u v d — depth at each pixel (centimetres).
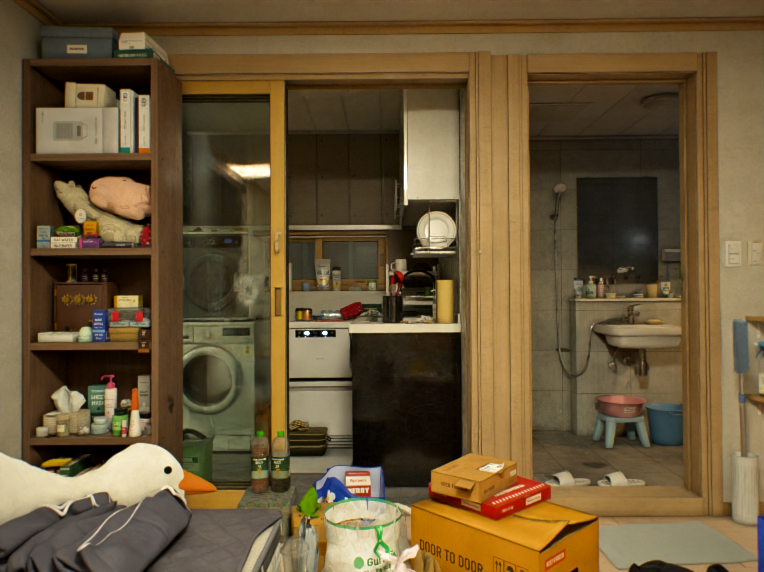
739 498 260.0
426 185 313.1
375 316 401.3
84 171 266.2
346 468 264.1
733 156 272.4
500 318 271.2
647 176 435.6
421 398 311.7
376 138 451.1
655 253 435.1
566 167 436.9
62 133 246.0
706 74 271.2
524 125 272.1
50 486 181.3
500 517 190.3
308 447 365.9
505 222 271.8
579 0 252.4
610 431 387.6
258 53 274.3
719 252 271.9
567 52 273.5
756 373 271.0
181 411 269.2
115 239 249.6
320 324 387.1
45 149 246.0
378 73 273.9
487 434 269.4
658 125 409.5
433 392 311.7
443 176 313.1
